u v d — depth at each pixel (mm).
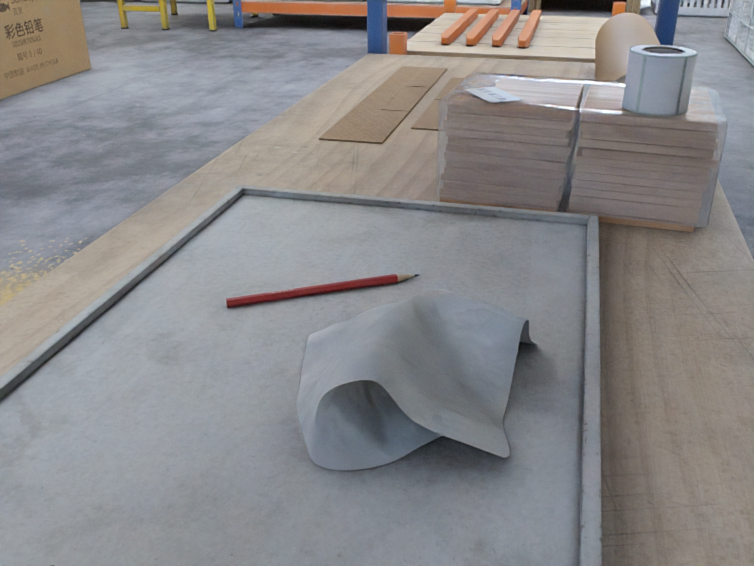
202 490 436
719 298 670
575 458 459
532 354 564
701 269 723
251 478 445
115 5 4238
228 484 441
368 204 842
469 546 397
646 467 471
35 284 704
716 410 523
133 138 1814
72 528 409
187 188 938
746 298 670
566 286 663
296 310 628
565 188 928
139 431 485
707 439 495
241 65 2616
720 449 486
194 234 770
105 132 1865
